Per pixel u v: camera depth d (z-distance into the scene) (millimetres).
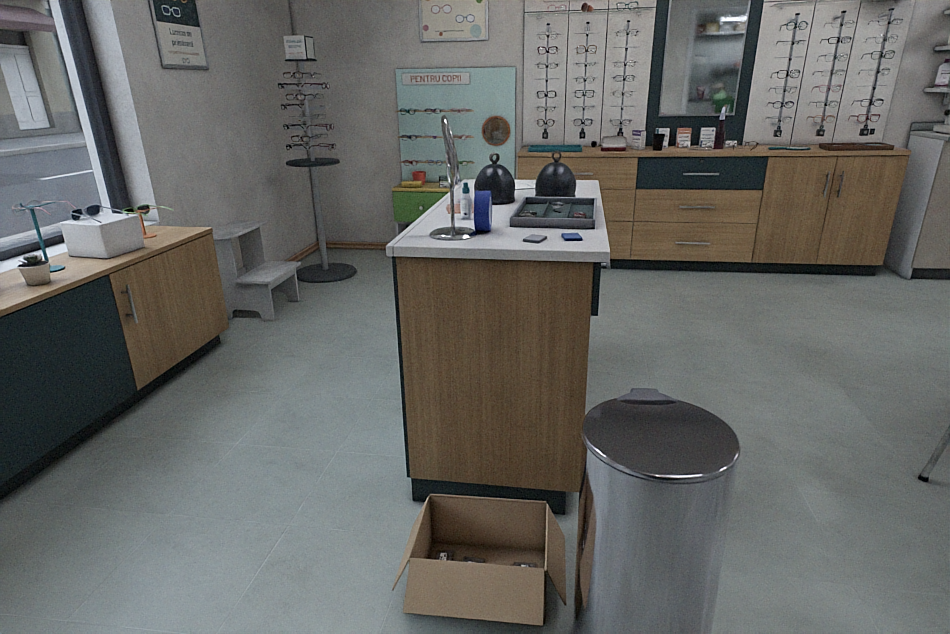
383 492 2015
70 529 1884
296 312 3617
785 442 2262
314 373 2851
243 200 3889
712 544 1158
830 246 4018
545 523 1712
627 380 2738
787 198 3952
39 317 2055
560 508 1891
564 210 2022
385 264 4550
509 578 1454
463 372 1770
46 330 2083
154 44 3046
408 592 1458
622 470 1111
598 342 3139
